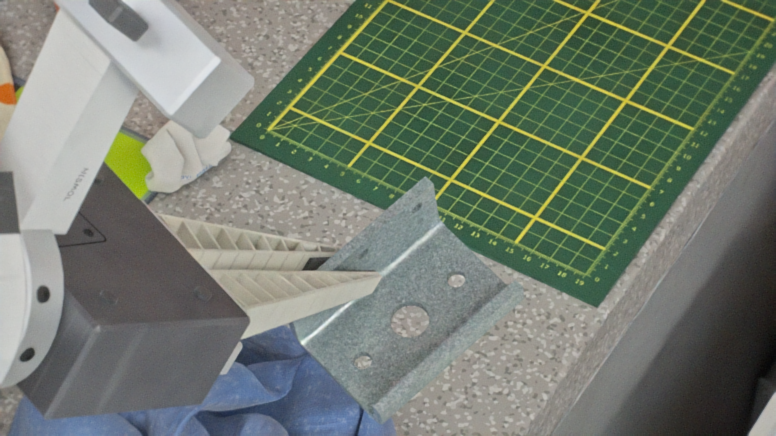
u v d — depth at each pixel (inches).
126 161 47.09
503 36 49.77
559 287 44.96
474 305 36.12
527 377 43.56
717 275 51.73
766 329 59.28
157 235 31.67
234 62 27.37
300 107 48.22
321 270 35.16
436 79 48.85
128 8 27.04
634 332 47.09
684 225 47.17
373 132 47.76
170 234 31.89
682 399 53.75
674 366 51.61
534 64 49.20
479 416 42.92
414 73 48.96
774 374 60.52
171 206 46.40
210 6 50.43
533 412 43.02
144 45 27.30
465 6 50.40
